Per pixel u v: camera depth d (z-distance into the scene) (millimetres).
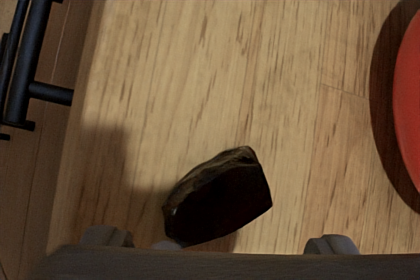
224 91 211
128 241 116
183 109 202
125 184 189
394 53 259
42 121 423
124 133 190
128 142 191
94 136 185
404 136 219
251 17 219
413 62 214
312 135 230
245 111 214
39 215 349
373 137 247
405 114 216
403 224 254
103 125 187
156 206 194
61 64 394
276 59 223
